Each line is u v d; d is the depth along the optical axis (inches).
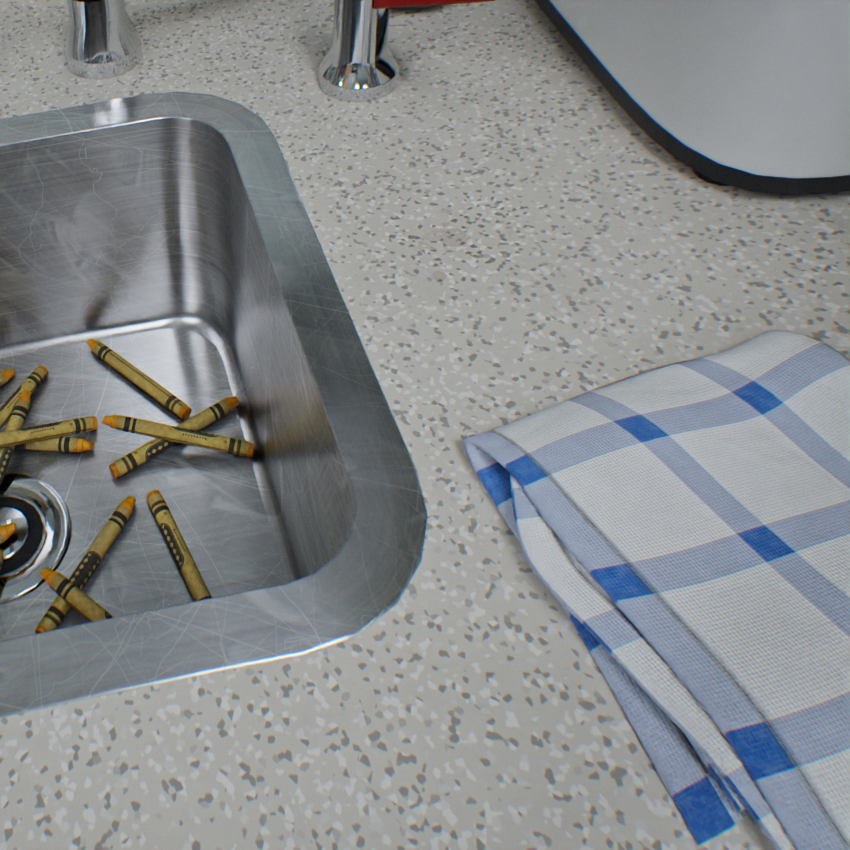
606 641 12.38
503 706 12.37
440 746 12.12
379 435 15.20
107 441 22.86
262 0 24.73
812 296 16.42
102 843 11.75
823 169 17.26
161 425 22.20
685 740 11.88
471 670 12.70
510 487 14.25
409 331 16.67
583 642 12.83
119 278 24.29
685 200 18.24
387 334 16.67
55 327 24.98
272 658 12.99
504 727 12.21
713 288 16.72
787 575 12.80
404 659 12.86
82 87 22.83
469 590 13.42
